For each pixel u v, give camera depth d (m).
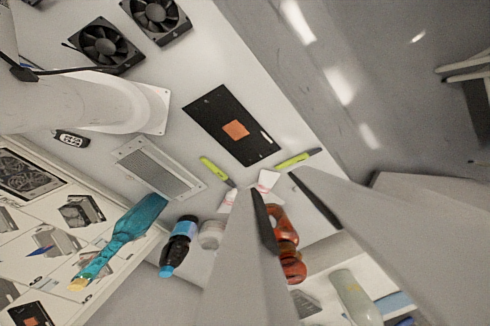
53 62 0.294
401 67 1.116
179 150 0.380
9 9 0.110
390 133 1.300
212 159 0.396
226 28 0.302
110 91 0.224
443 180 1.226
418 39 1.061
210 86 0.335
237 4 0.900
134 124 0.279
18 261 0.272
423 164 1.452
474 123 1.345
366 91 1.154
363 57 1.068
